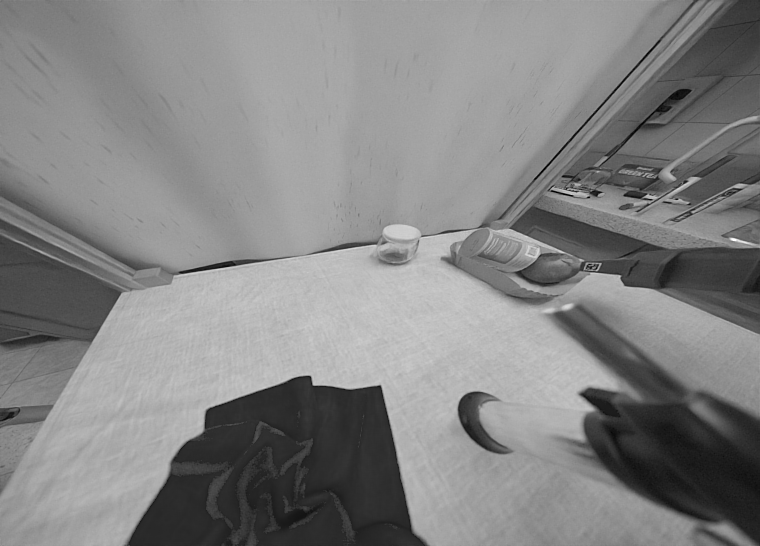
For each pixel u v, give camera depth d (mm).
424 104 213
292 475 123
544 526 125
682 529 127
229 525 100
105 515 117
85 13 114
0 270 504
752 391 205
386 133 232
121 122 158
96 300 684
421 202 359
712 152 556
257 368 190
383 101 205
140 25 121
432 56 181
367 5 151
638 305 302
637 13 211
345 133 224
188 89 148
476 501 131
